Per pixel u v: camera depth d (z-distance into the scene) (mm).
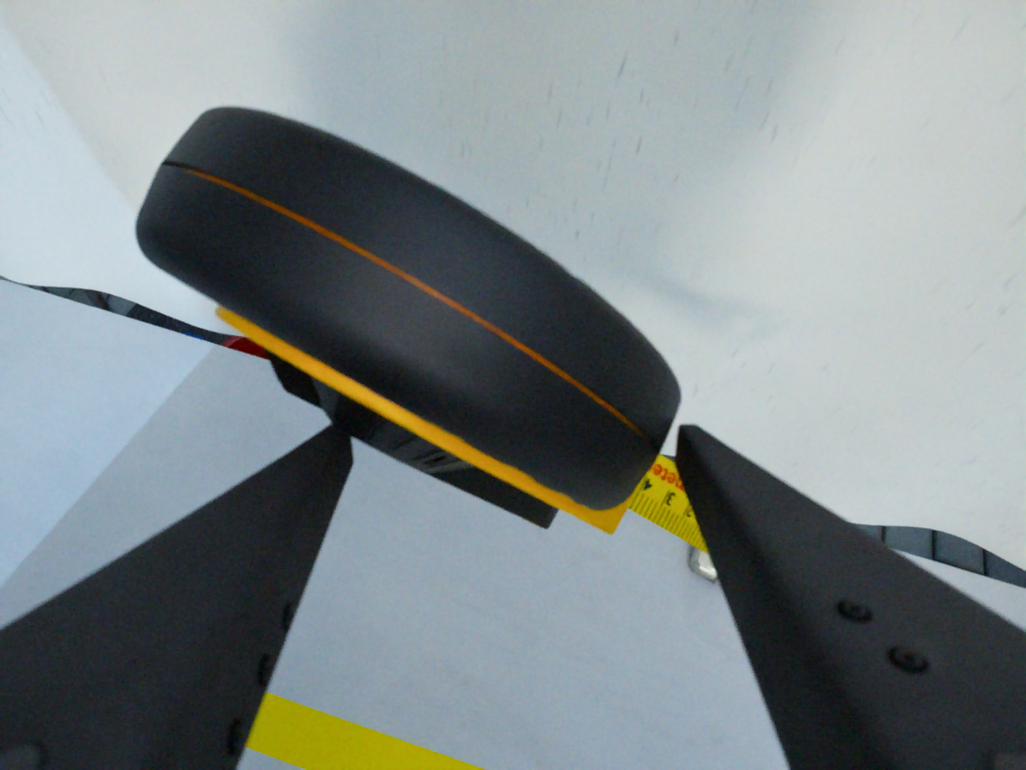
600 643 431
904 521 476
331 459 132
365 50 299
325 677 413
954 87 243
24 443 489
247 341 1324
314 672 414
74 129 403
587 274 364
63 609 86
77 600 88
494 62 284
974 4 220
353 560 453
